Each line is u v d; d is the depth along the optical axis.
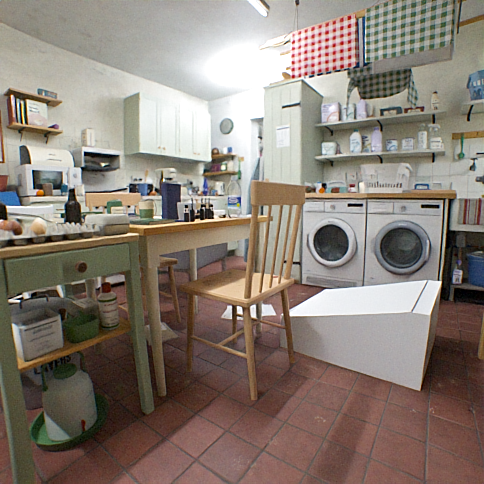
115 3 2.029
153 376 1.292
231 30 2.454
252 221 1.033
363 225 2.423
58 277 0.747
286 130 2.725
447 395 1.099
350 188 2.819
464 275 2.485
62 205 2.246
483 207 1.998
